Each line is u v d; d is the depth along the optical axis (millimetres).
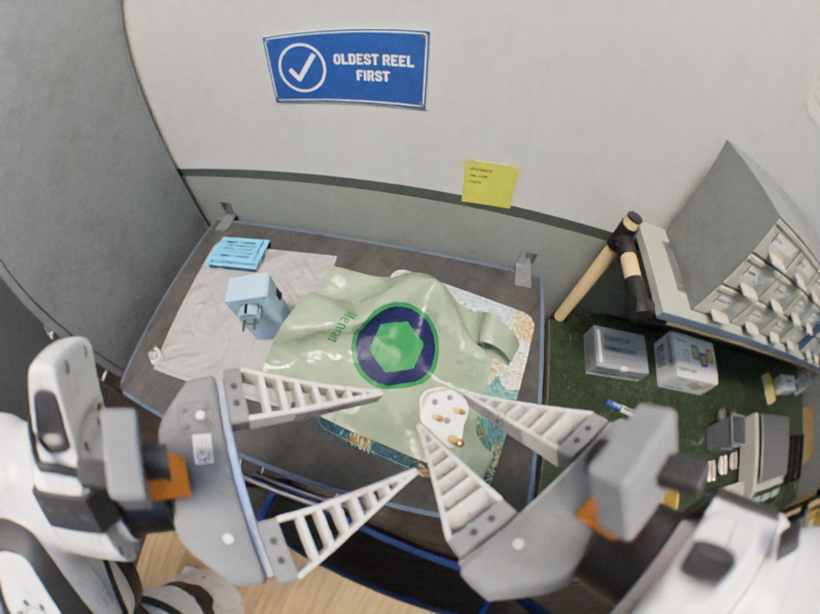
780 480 325
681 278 381
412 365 531
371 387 507
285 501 1171
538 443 181
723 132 270
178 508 116
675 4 153
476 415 475
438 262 654
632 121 337
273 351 517
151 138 482
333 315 517
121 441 78
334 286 607
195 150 555
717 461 482
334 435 468
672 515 85
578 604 897
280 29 330
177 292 600
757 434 432
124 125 396
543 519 124
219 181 629
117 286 496
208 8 281
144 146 472
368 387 506
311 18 315
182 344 536
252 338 550
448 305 546
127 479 72
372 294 586
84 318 413
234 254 638
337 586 448
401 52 347
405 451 442
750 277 259
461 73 360
